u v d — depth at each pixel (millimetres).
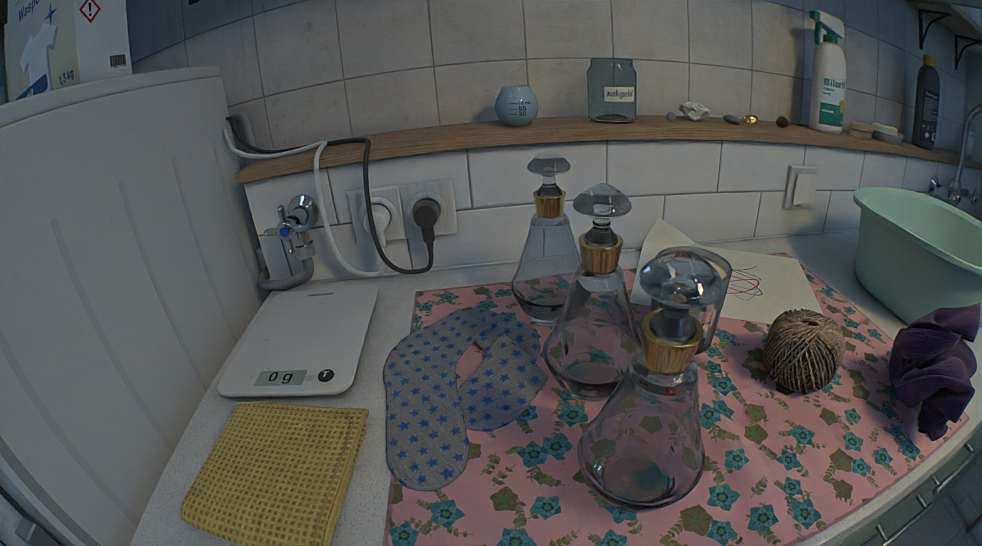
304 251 548
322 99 614
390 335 489
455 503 284
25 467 149
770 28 587
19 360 171
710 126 563
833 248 599
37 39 211
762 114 672
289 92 601
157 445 335
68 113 229
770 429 303
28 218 192
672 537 237
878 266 424
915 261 346
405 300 560
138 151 348
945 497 686
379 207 558
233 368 412
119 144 314
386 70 604
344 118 634
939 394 216
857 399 302
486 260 633
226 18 521
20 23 191
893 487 205
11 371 160
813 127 612
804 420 301
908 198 491
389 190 559
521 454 323
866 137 611
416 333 484
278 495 269
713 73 633
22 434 157
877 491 209
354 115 633
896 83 624
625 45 608
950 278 293
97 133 276
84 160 261
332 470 294
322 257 608
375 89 617
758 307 468
